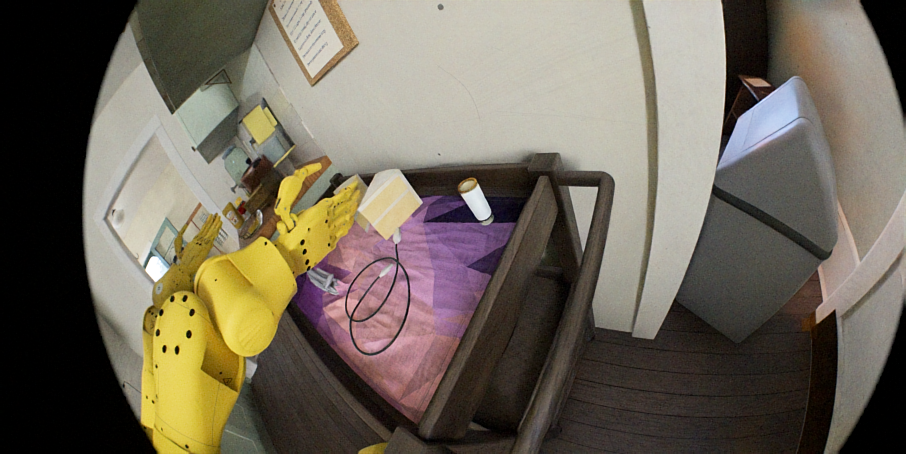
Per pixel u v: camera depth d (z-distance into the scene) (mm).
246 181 804
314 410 987
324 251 304
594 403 725
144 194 1274
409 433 164
